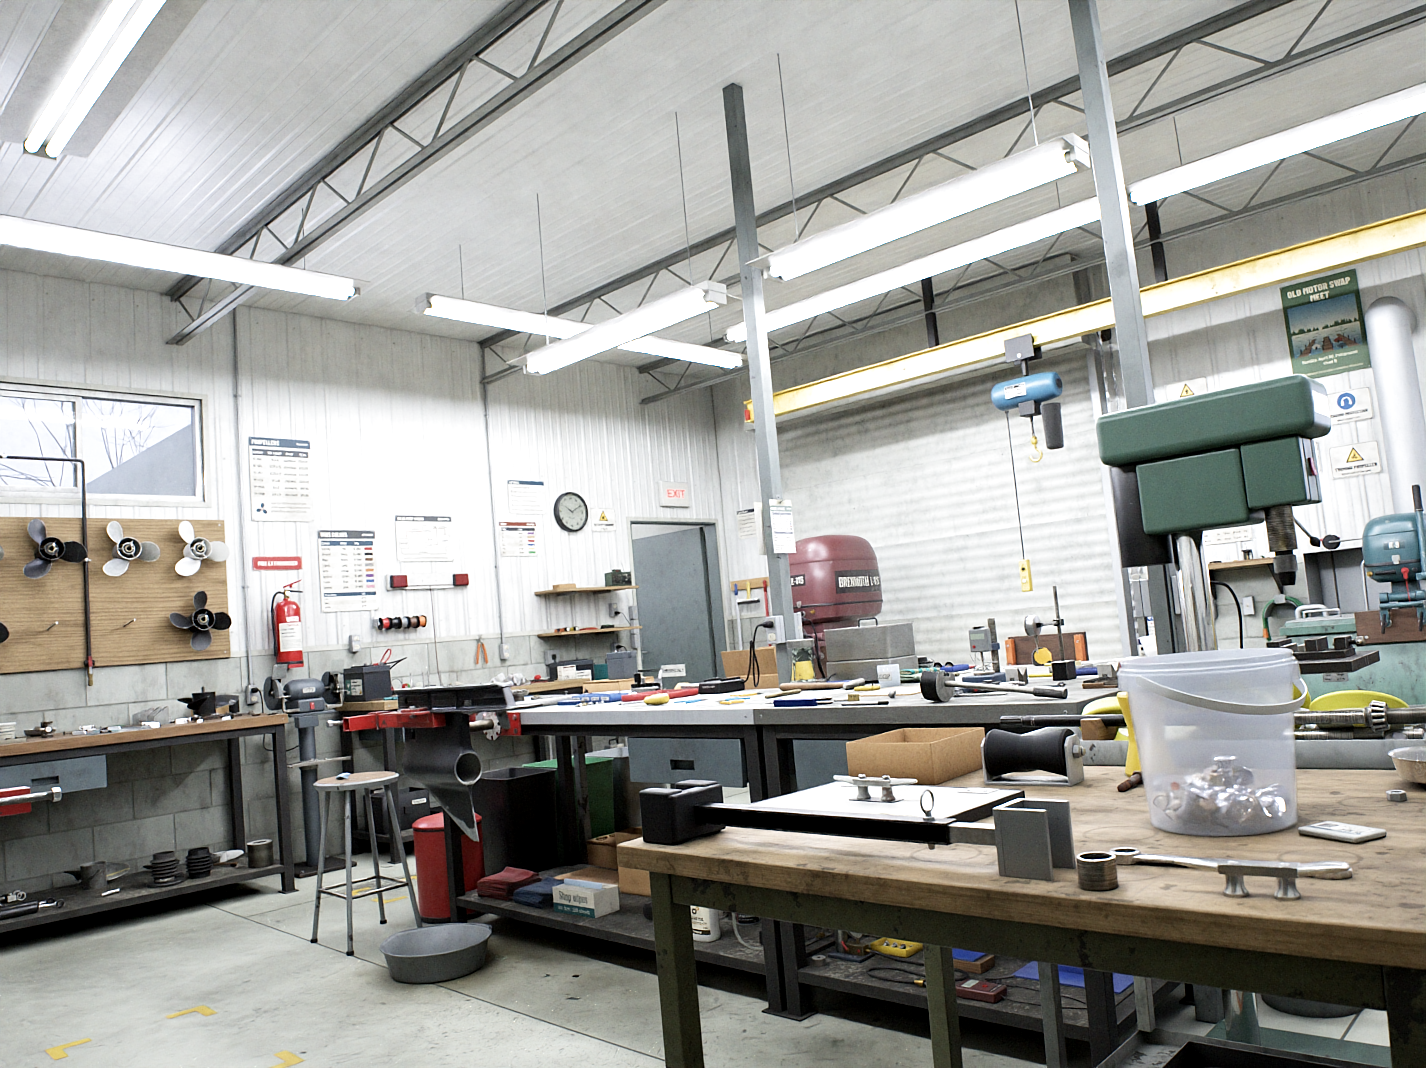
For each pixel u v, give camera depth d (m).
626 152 4.614
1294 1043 2.343
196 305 5.880
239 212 4.832
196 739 4.933
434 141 3.750
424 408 6.889
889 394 7.382
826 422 8.063
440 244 5.462
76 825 5.101
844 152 4.799
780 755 3.022
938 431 7.373
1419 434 5.047
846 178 5.057
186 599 5.619
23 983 3.837
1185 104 3.926
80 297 5.431
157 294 5.728
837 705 2.878
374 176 4.598
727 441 8.844
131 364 5.577
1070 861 1.090
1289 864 0.908
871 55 3.968
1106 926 0.962
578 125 4.313
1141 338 2.781
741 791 7.240
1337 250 4.891
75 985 3.777
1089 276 6.622
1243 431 2.277
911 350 7.215
